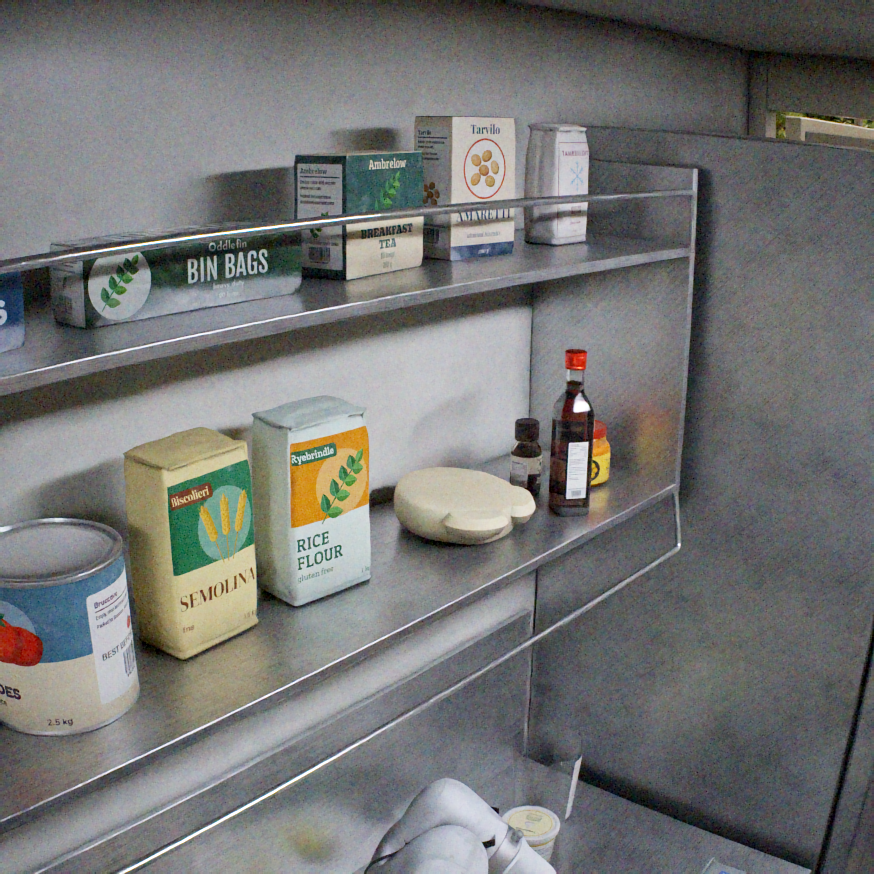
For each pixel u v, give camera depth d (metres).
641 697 1.759
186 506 1.013
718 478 1.576
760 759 1.630
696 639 1.663
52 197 0.999
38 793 0.818
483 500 1.367
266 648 1.084
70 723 0.904
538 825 1.620
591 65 1.671
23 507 1.049
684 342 1.517
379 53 1.304
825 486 1.463
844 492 1.445
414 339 1.476
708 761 1.697
